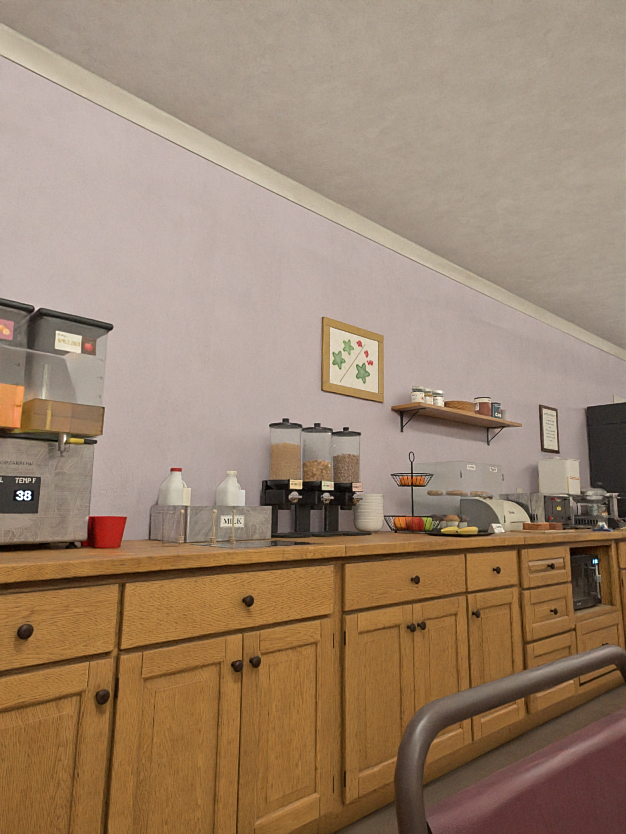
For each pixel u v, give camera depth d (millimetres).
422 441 3341
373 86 2155
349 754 1833
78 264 2055
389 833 1880
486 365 3929
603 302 4349
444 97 2211
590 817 544
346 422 2917
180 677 1476
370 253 3194
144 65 2072
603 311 4544
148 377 2192
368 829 1901
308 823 1722
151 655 1421
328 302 2920
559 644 2859
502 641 2516
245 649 1608
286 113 2302
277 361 2644
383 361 3143
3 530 1504
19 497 1534
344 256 3042
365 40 1951
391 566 2067
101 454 2037
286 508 2342
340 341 2929
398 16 1860
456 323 3726
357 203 2960
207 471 2325
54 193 2026
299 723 1713
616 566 3498
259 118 2332
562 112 2296
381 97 2211
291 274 2763
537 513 3492
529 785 505
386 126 2373
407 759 439
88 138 2135
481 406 3600
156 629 1436
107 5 1839
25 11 1871
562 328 4799
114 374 2101
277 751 1650
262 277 2636
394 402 3202
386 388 3166
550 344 4647
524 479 4121
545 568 2859
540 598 2783
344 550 1875
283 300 2710
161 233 2299
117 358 2115
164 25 1905
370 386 3054
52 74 2056
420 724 456
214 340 2417
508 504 3468
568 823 522
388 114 2303
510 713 2491
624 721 649
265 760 1623
